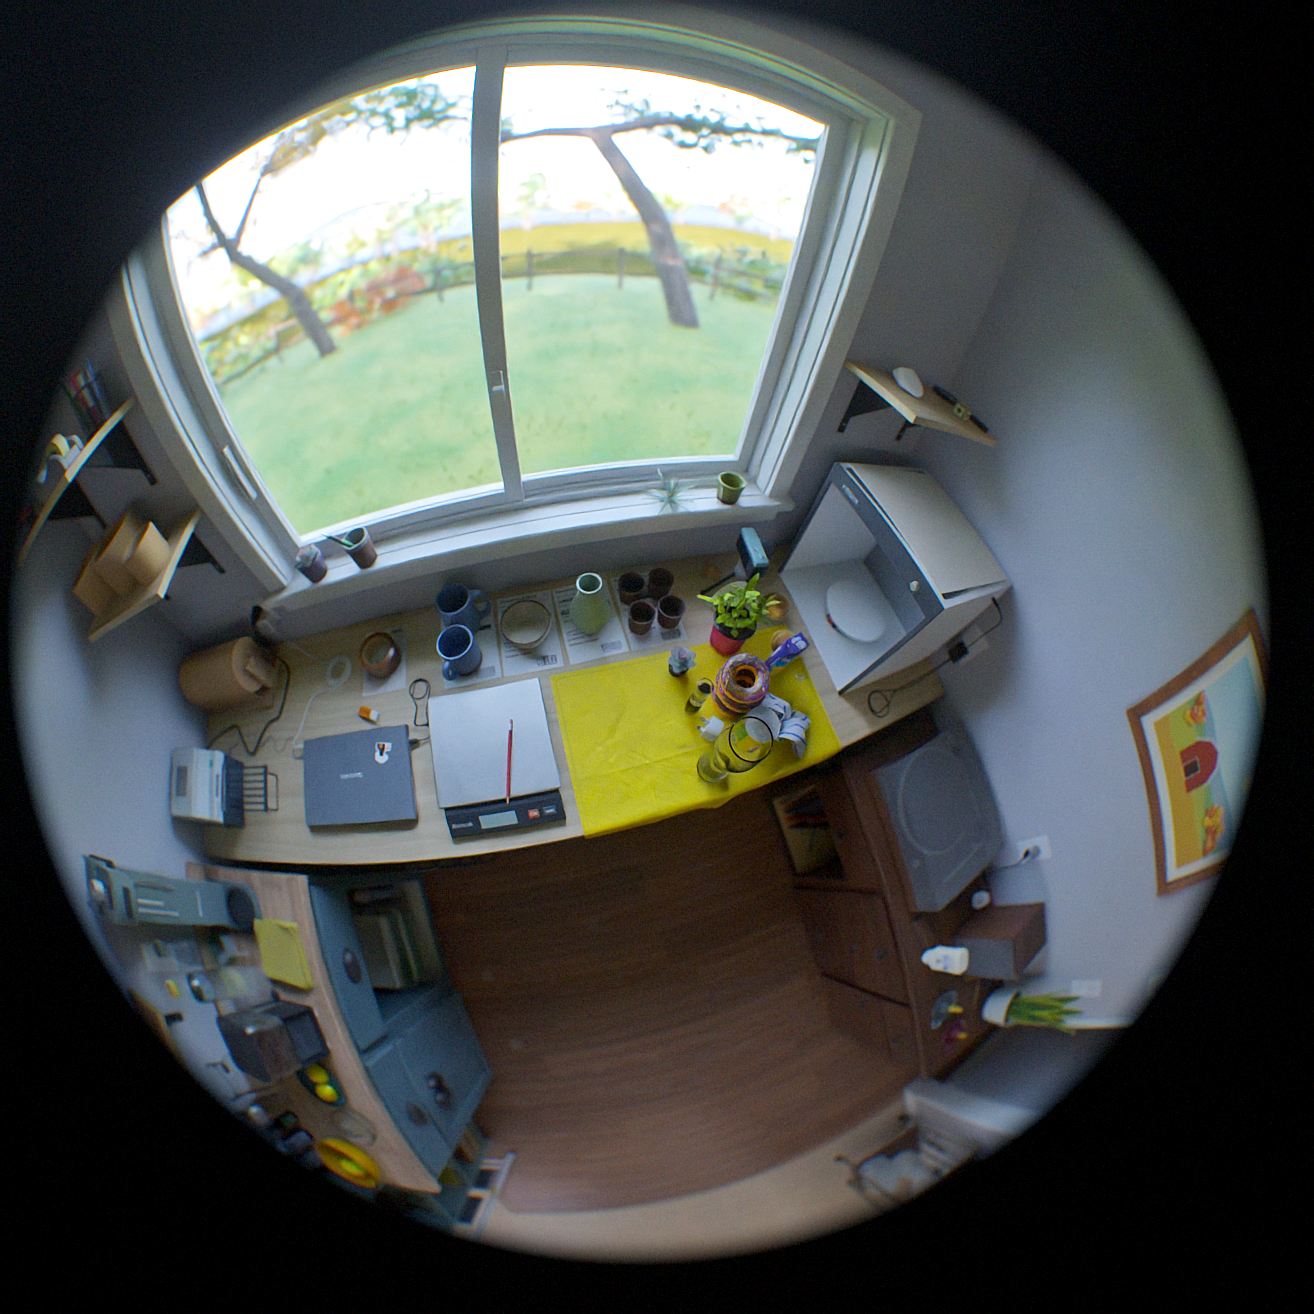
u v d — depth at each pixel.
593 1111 0.720
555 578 0.996
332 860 0.568
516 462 0.717
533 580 0.976
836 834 0.904
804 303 0.543
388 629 0.874
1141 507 0.258
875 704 0.894
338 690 0.772
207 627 0.622
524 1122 0.630
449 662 0.759
